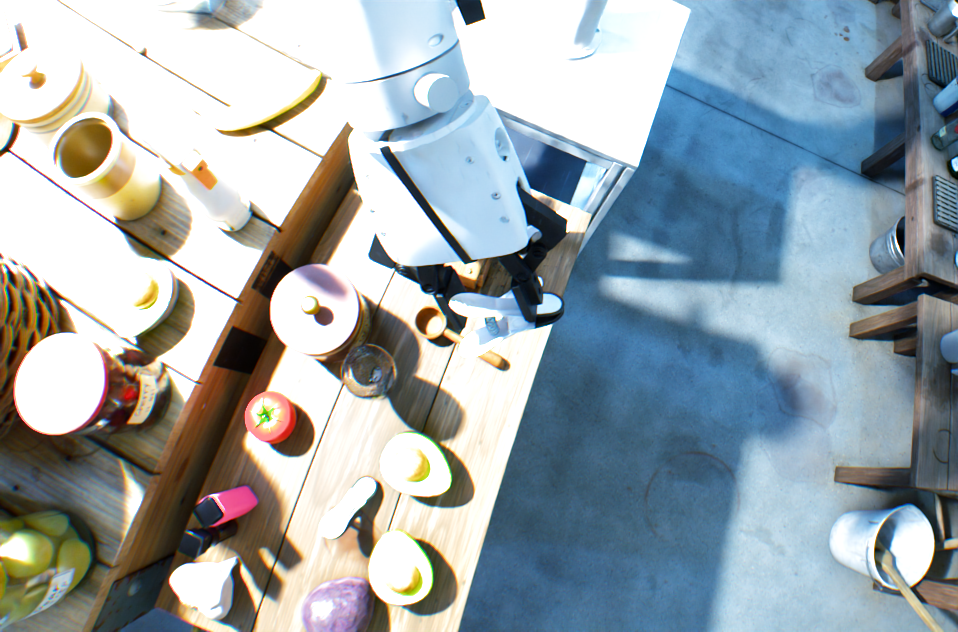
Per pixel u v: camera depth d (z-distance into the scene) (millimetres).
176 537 319
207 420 378
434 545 438
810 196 1995
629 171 897
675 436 1315
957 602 1018
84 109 344
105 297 323
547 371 1257
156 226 387
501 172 288
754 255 1748
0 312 204
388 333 540
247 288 428
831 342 1702
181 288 378
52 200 322
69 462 236
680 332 1490
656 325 1468
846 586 1249
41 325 251
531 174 1275
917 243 1617
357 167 258
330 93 573
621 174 924
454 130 263
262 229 457
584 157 889
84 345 234
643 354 1404
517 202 303
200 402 362
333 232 563
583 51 935
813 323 1711
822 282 1815
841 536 1274
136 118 416
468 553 450
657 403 1345
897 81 2658
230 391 424
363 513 419
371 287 557
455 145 266
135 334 311
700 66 2076
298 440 424
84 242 330
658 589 1060
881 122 2424
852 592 1244
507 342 609
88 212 344
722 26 2254
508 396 574
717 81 2077
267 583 324
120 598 223
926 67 2114
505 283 647
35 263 288
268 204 473
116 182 327
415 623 377
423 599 397
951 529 1490
